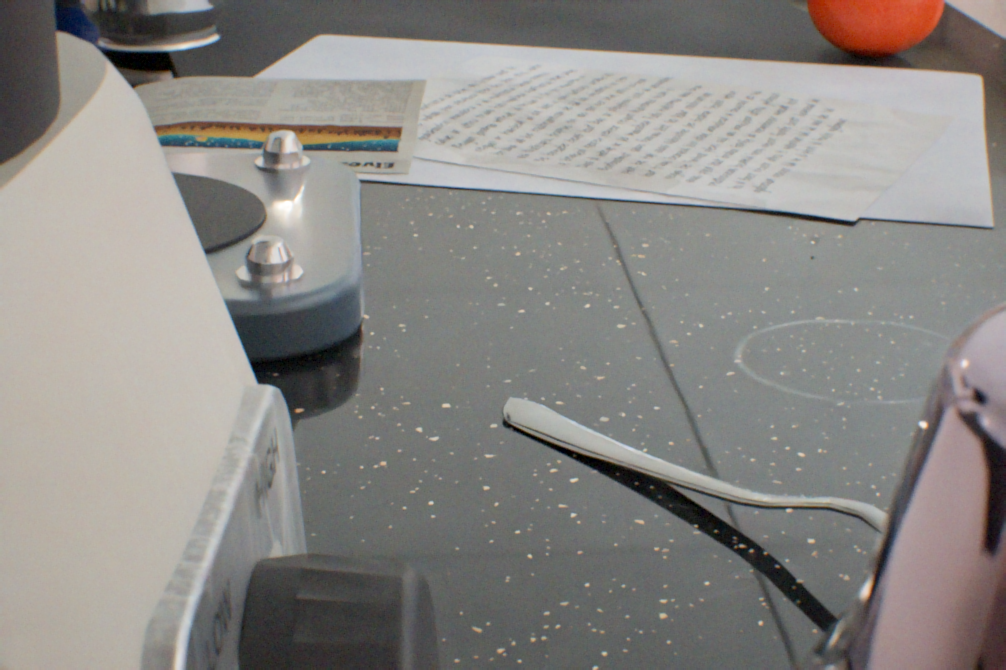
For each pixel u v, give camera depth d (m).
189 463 0.212
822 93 0.761
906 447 0.443
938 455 0.120
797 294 0.544
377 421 0.452
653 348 0.501
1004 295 0.546
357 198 0.570
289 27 0.872
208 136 0.686
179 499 0.206
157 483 0.200
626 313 0.527
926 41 0.887
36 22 0.200
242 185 0.577
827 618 0.365
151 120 0.709
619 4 0.938
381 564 0.227
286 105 0.723
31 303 0.180
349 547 0.390
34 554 0.172
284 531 0.248
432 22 0.888
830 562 0.387
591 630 0.359
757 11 0.927
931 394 0.125
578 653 0.351
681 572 0.382
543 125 0.710
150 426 0.202
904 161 0.679
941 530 0.118
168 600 0.192
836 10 0.806
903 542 0.123
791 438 0.447
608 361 0.492
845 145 0.699
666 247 0.584
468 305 0.531
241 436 0.231
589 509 0.409
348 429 0.448
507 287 0.546
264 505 0.232
